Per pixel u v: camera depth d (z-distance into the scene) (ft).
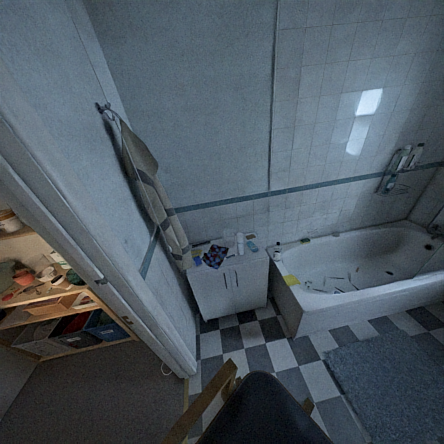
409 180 4.905
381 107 3.618
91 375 4.477
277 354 4.388
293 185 4.328
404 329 4.528
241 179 4.031
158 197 2.786
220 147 3.547
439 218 5.013
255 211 4.581
